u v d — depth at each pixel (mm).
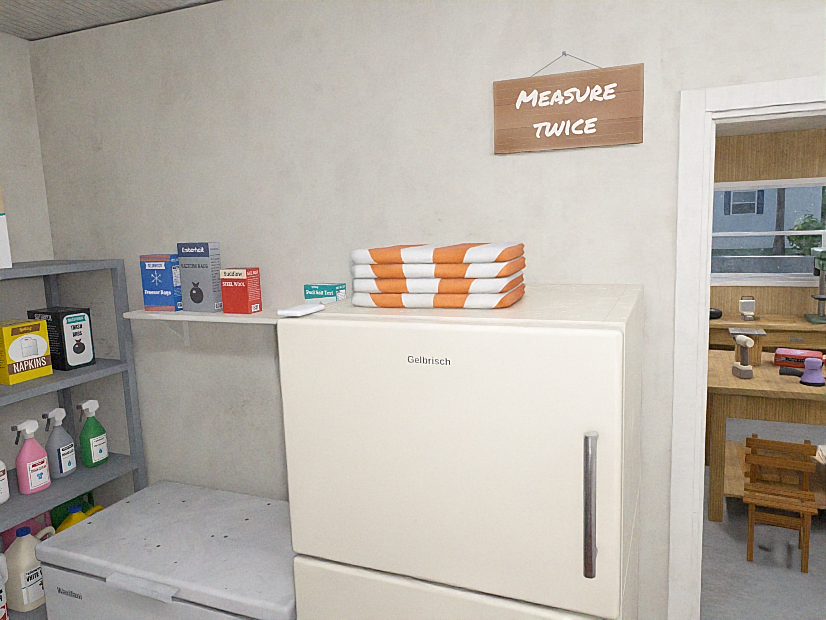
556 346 1070
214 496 2213
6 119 2363
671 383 1679
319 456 1301
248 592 1627
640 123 1600
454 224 1855
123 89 2278
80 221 2464
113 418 2555
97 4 2103
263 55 2027
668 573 1757
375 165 1928
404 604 1271
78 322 2316
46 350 2224
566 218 1724
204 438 2374
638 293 1465
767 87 1483
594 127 1645
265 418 2244
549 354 1076
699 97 1541
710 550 3294
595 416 1061
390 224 1937
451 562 1214
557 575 1131
